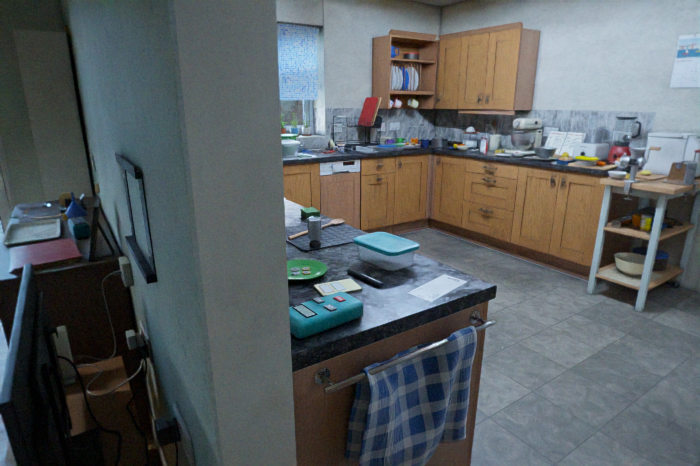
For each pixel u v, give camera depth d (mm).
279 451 779
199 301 623
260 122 609
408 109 4978
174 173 625
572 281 3442
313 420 874
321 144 4457
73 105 2594
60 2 2996
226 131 585
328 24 4171
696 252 3209
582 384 2165
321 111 4439
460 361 1002
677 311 2930
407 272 1200
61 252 1630
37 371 838
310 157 3778
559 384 2166
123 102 971
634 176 2780
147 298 1198
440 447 1160
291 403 766
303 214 1784
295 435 857
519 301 3092
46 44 2447
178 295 763
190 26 528
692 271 3250
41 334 994
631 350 2464
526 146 3908
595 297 3153
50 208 2405
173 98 557
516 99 3992
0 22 2842
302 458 883
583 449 1750
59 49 2487
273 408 747
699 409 1971
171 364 1000
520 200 3766
